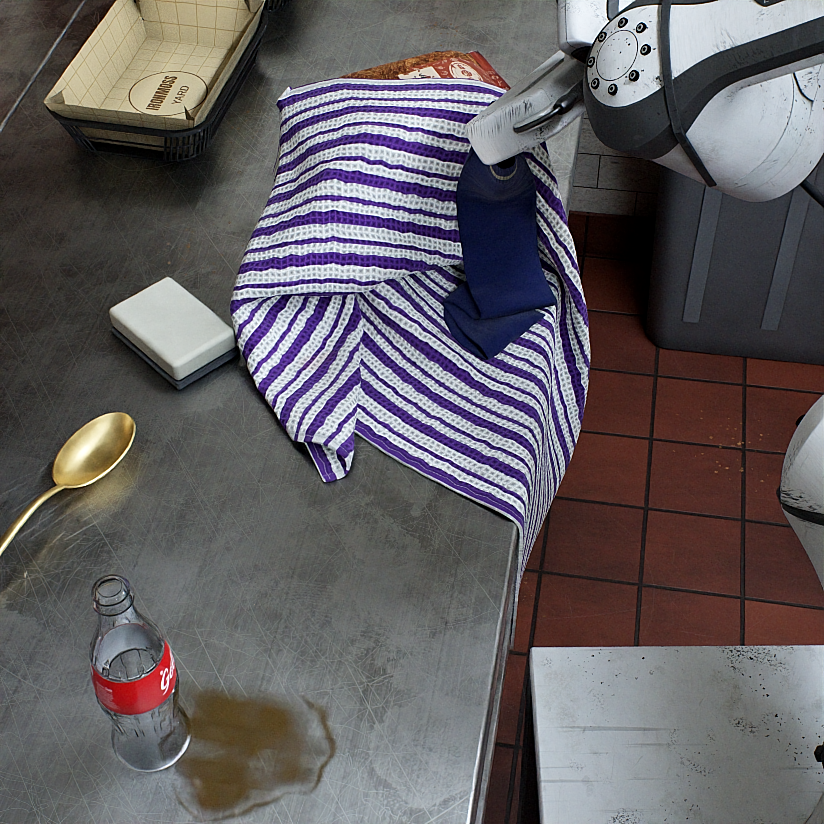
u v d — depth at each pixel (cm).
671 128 81.7
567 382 125.9
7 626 98.1
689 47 79.6
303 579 100.5
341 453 106.7
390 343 116.7
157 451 109.6
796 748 87.3
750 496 228.2
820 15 74.7
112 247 127.7
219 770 89.7
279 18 155.8
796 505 58.5
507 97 101.3
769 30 76.6
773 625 210.2
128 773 89.8
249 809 87.8
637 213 264.9
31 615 98.7
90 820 87.5
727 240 231.2
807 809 84.4
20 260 126.7
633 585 216.0
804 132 86.9
